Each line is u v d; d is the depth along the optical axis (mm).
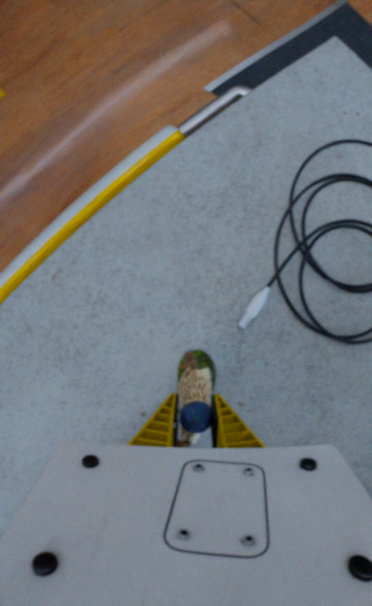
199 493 93
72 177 1207
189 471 104
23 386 302
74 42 1231
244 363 297
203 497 91
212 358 298
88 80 1221
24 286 305
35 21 1242
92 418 299
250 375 297
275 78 305
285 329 297
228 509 85
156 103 1208
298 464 106
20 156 1217
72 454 109
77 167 1208
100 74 1220
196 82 1207
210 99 1203
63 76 1225
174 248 302
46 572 59
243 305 299
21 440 301
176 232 303
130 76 1216
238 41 1210
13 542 67
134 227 304
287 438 294
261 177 302
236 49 1209
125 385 300
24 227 1206
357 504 83
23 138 1220
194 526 79
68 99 1220
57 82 1225
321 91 304
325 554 66
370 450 291
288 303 294
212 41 1213
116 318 302
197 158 304
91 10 1235
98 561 65
